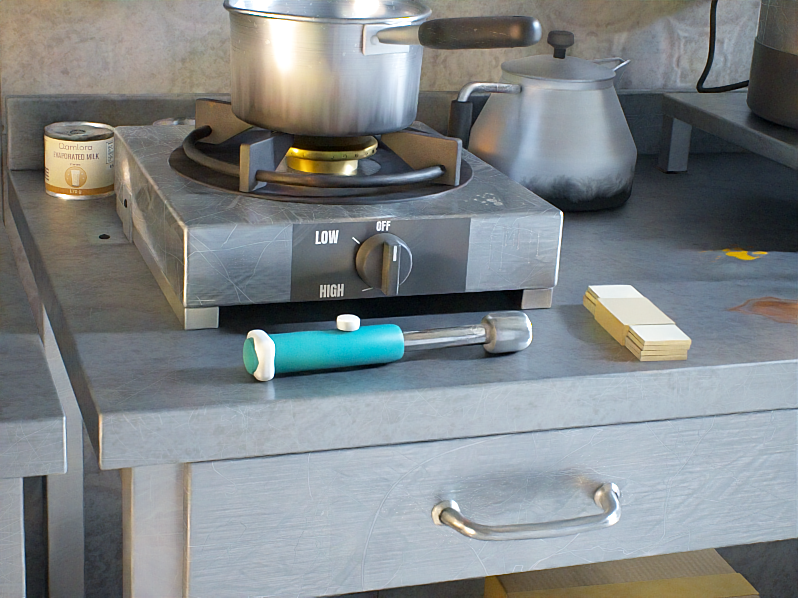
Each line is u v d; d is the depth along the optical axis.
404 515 1.053
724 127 1.530
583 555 1.117
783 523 1.171
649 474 1.112
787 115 1.476
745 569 2.091
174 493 1.009
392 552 1.060
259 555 1.025
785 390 1.113
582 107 1.455
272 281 1.096
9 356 1.025
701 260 1.339
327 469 1.021
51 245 1.271
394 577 1.068
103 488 1.730
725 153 1.766
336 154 1.208
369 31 1.143
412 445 1.037
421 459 1.043
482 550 1.085
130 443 0.954
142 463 0.961
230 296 1.089
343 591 1.057
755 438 1.134
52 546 1.590
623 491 1.109
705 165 1.700
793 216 1.505
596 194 1.466
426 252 1.129
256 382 1.006
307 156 1.208
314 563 1.042
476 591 1.951
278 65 1.158
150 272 1.217
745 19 1.807
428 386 1.016
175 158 1.237
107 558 1.761
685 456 1.118
